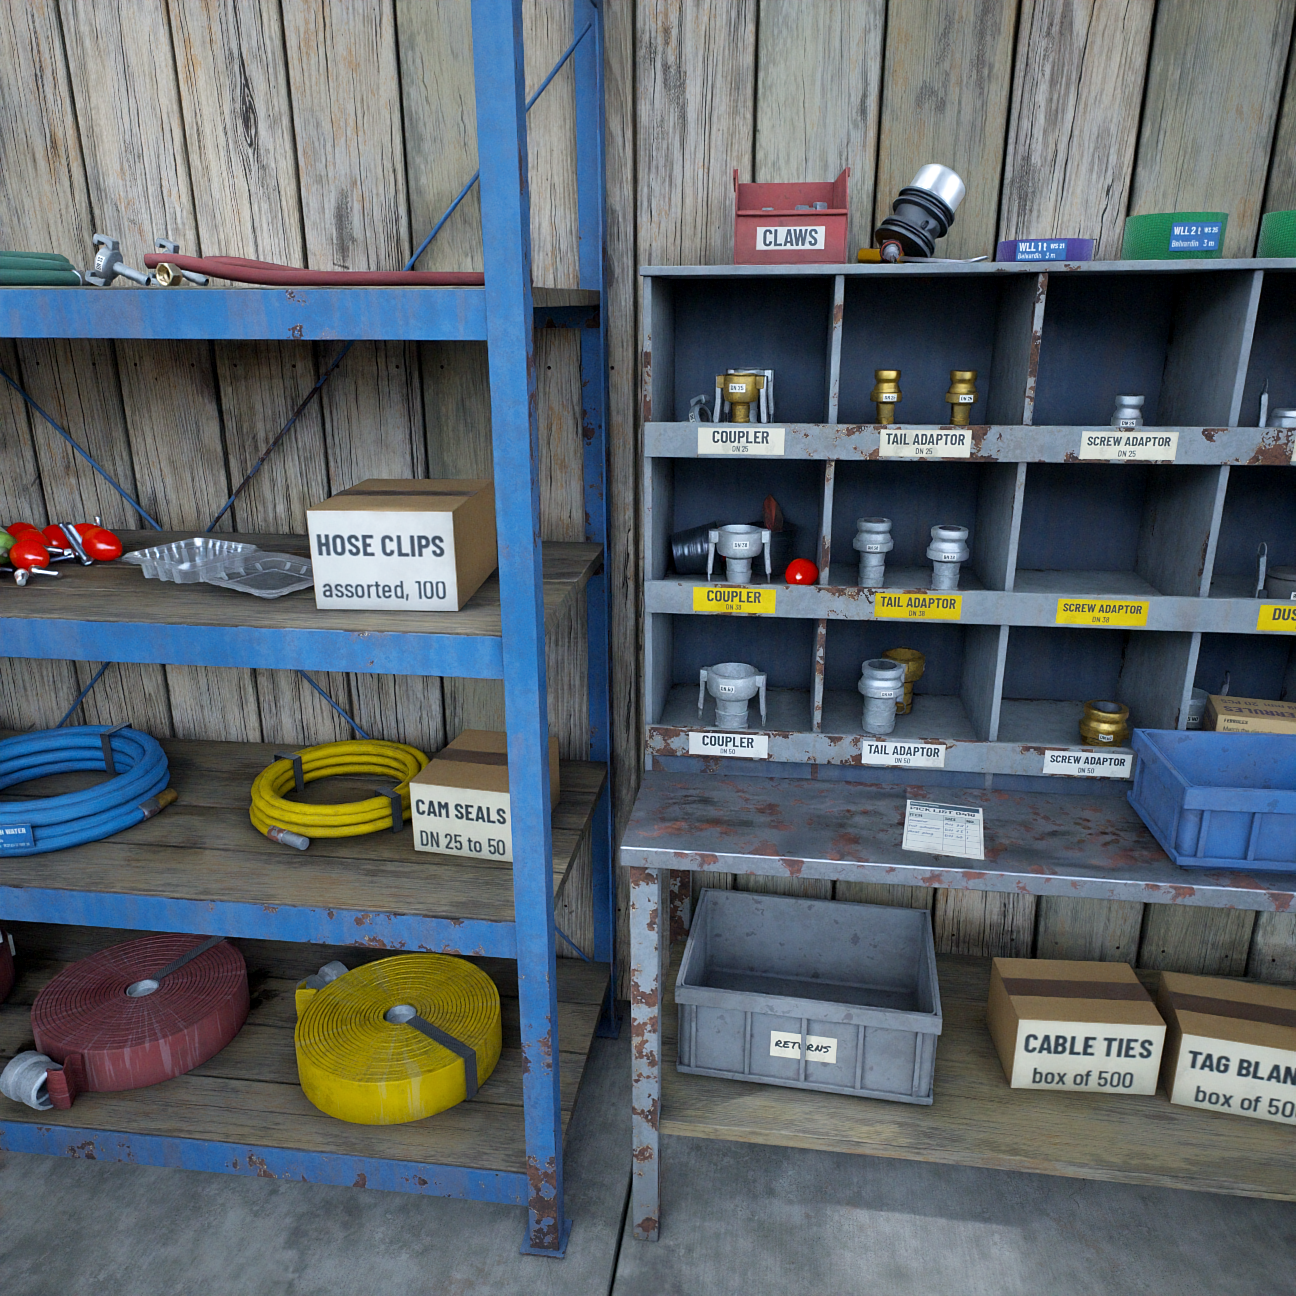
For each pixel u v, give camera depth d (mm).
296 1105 1754
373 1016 1844
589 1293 1581
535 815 1414
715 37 1616
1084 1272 1614
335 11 1679
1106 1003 1659
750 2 1595
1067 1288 1588
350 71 1703
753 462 1777
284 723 2089
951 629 1818
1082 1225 1694
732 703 1655
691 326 1724
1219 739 1493
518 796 1408
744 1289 1586
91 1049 1767
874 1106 1628
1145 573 1687
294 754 1867
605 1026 2145
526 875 1444
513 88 1142
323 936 1529
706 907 1902
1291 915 1922
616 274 1742
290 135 1748
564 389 1811
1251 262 1322
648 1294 1578
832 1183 1773
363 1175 1658
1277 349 1617
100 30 1738
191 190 1803
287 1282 1602
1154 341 1636
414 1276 1610
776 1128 1586
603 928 2104
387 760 1908
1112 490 1712
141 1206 1738
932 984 1640
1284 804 1317
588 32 1615
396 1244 1664
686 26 1617
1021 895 1983
